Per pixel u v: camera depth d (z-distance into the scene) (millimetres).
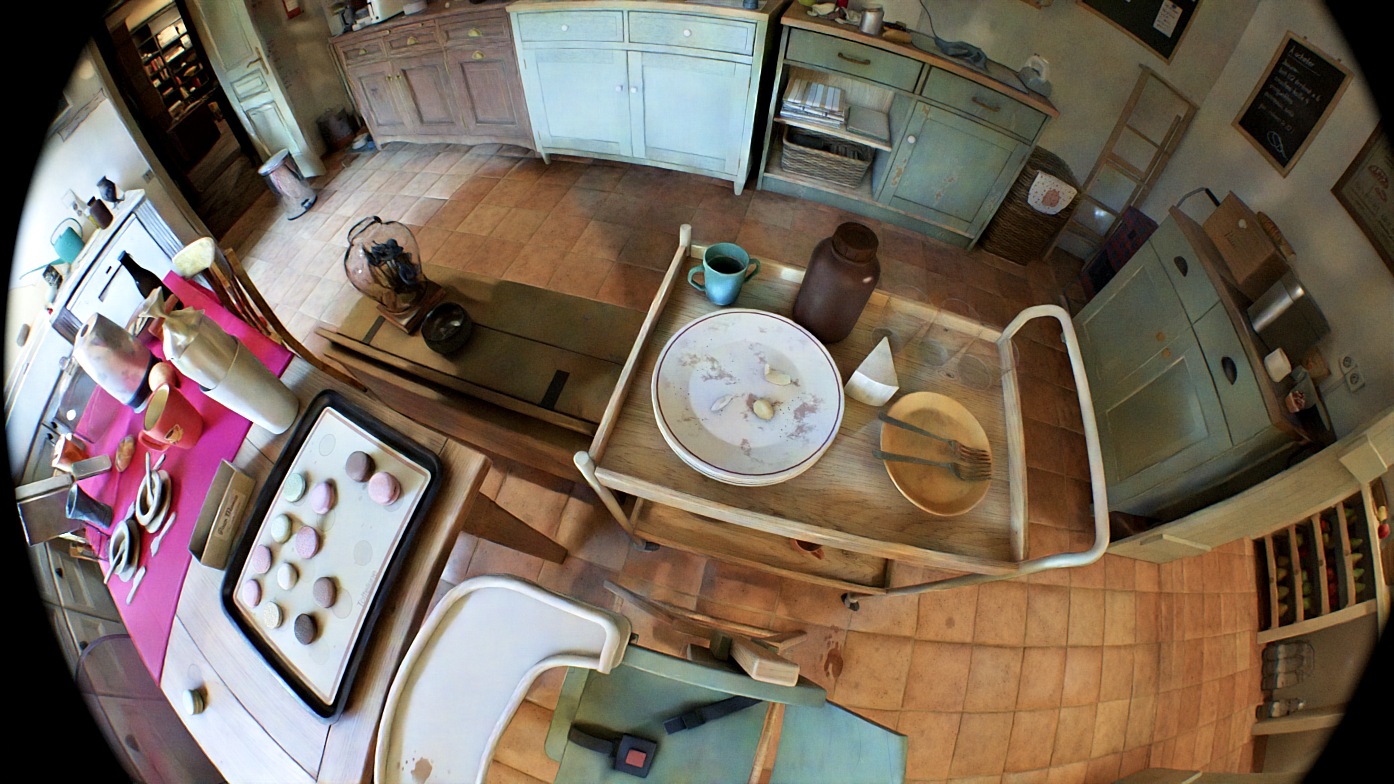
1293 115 477
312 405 489
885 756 255
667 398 536
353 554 406
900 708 943
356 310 952
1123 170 1462
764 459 507
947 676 985
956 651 1025
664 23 1315
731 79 1485
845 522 508
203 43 931
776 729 911
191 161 2648
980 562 458
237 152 2498
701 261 717
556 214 1848
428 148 2187
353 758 272
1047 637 1028
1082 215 1902
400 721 298
